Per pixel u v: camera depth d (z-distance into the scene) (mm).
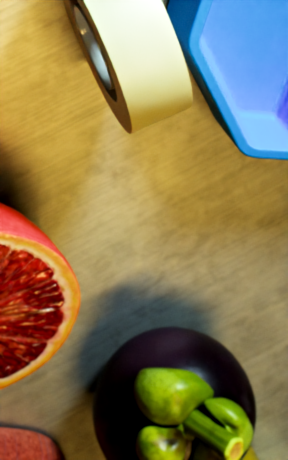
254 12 377
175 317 438
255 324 453
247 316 449
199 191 410
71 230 401
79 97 375
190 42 353
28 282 350
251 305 447
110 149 389
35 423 442
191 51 355
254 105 395
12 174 382
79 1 319
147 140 392
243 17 376
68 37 363
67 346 428
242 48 382
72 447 455
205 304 439
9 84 365
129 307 428
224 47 380
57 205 394
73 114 378
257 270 439
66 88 372
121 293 423
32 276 349
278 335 460
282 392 478
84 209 399
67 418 446
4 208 353
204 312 441
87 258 410
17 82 365
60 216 397
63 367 432
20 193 387
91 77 373
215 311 442
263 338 458
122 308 427
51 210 394
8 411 435
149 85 313
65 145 383
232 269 434
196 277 431
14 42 358
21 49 360
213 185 411
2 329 359
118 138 388
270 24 381
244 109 395
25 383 431
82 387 441
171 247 419
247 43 382
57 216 397
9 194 386
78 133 382
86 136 384
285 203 426
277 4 378
